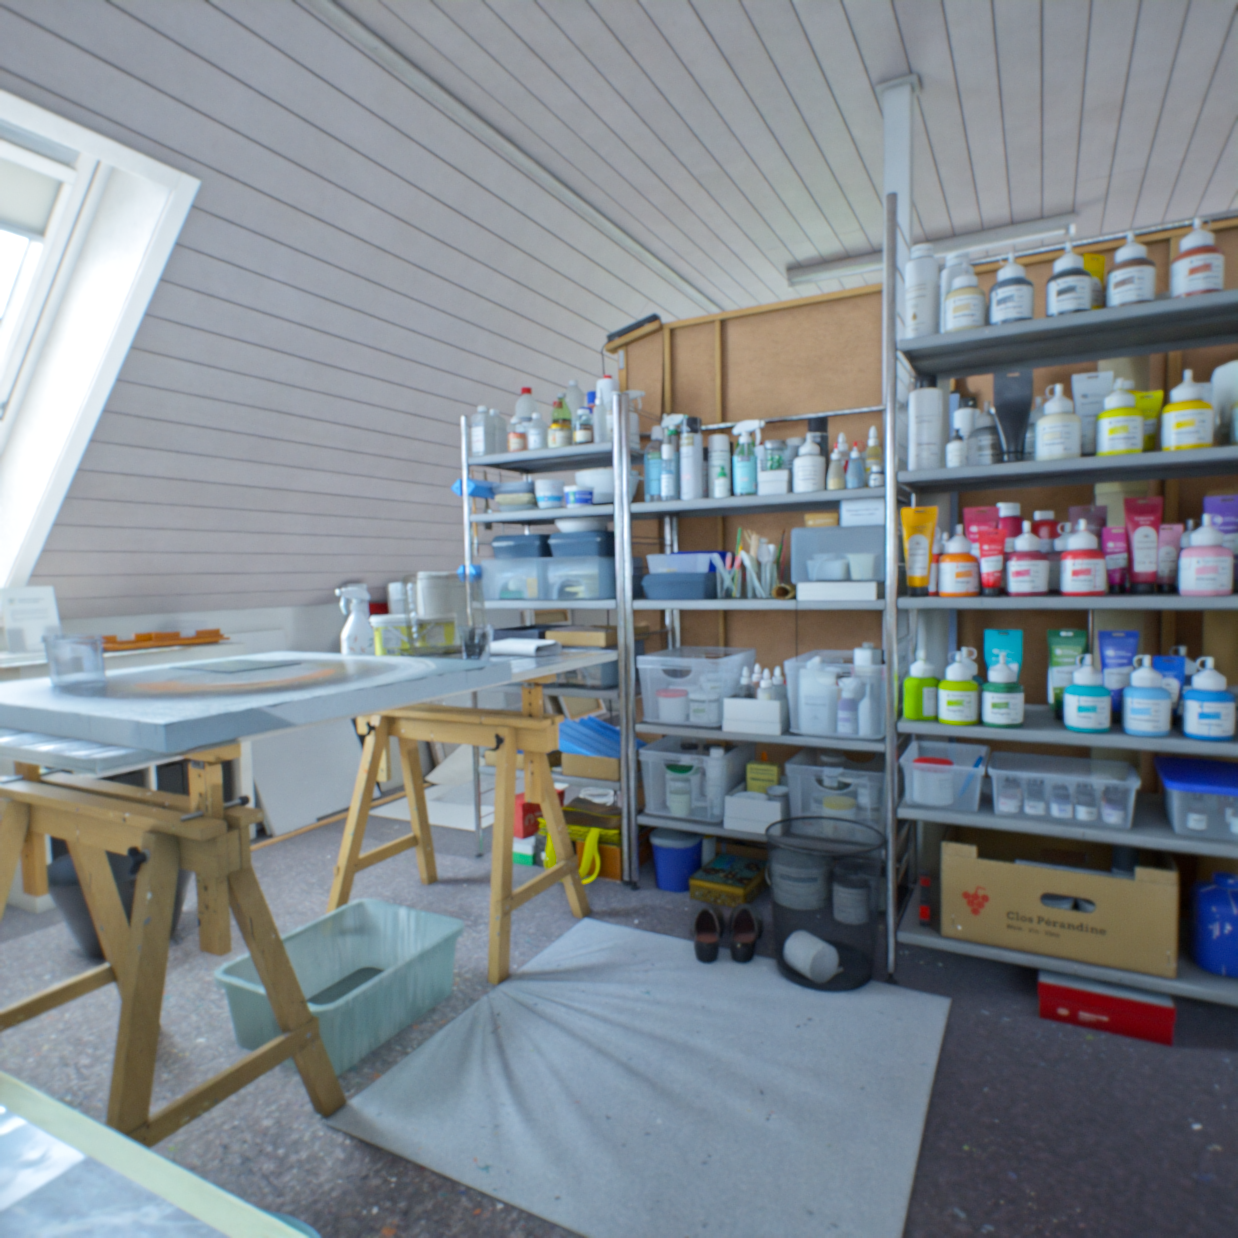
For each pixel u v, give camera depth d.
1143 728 1.693
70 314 2.345
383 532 3.856
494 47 2.209
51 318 2.380
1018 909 1.825
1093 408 1.836
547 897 2.526
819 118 2.592
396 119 2.373
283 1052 1.445
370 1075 1.641
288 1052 1.455
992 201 3.212
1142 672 1.710
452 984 2.000
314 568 3.696
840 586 2.196
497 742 2.110
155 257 2.181
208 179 2.139
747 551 2.781
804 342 2.638
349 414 3.127
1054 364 2.026
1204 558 1.624
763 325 2.699
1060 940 1.788
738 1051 1.692
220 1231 0.369
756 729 2.343
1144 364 2.069
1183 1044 1.687
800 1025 1.783
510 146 2.685
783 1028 1.773
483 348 3.375
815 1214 1.261
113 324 2.249
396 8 2.049
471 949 2.185
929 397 1.860
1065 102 2.532
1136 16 2.140
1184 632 2.202
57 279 2.314
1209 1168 1.341
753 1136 1.437
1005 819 1.817
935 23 2.150
